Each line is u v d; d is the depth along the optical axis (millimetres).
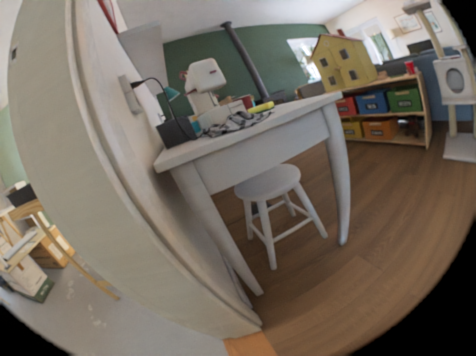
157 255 185
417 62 591
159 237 210
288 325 248
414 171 583
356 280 303
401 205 478
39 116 148
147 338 254
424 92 575
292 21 3406
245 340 227
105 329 257
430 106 623
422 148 664
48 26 134
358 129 1391
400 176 658
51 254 793
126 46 762
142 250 181
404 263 195
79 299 462
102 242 171
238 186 749
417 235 251
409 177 585
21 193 349
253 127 370
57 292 463
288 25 3514
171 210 371
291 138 435
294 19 3285
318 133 453
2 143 1662
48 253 783
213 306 210
